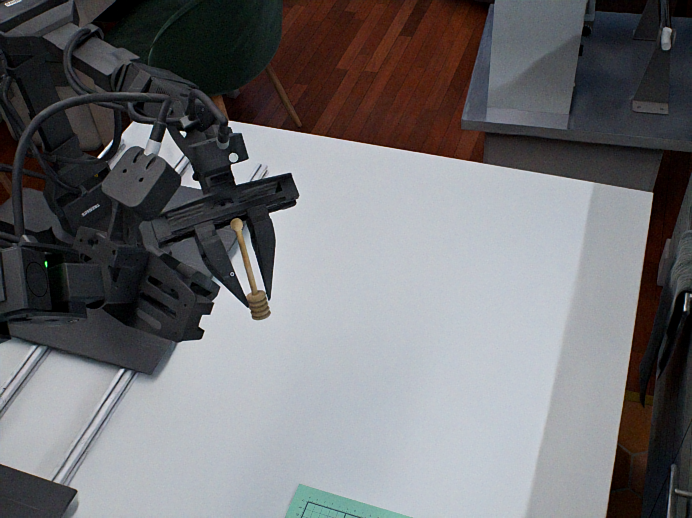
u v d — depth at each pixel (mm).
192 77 2200
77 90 894
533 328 1190
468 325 1201
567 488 1008
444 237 1335
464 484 1021
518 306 1221
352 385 1138
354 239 1344
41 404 1147
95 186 1218
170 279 650
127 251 644
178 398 1141
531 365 1143
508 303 1226
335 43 3156
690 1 3222
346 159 1494
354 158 1494
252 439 1086
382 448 1065
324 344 1193
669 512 1047
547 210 1365
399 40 3143
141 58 2271
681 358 1468
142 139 1576
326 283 1278
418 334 1195
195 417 1117
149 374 1145
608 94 2143
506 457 1044
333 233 1357
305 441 1079
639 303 2144
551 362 1145
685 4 3208
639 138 2014
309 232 1363
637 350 2037
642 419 1896
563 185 1407
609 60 2255
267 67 2580
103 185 641
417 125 2751
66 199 1201
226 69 2209
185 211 820
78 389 1162
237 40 2161
